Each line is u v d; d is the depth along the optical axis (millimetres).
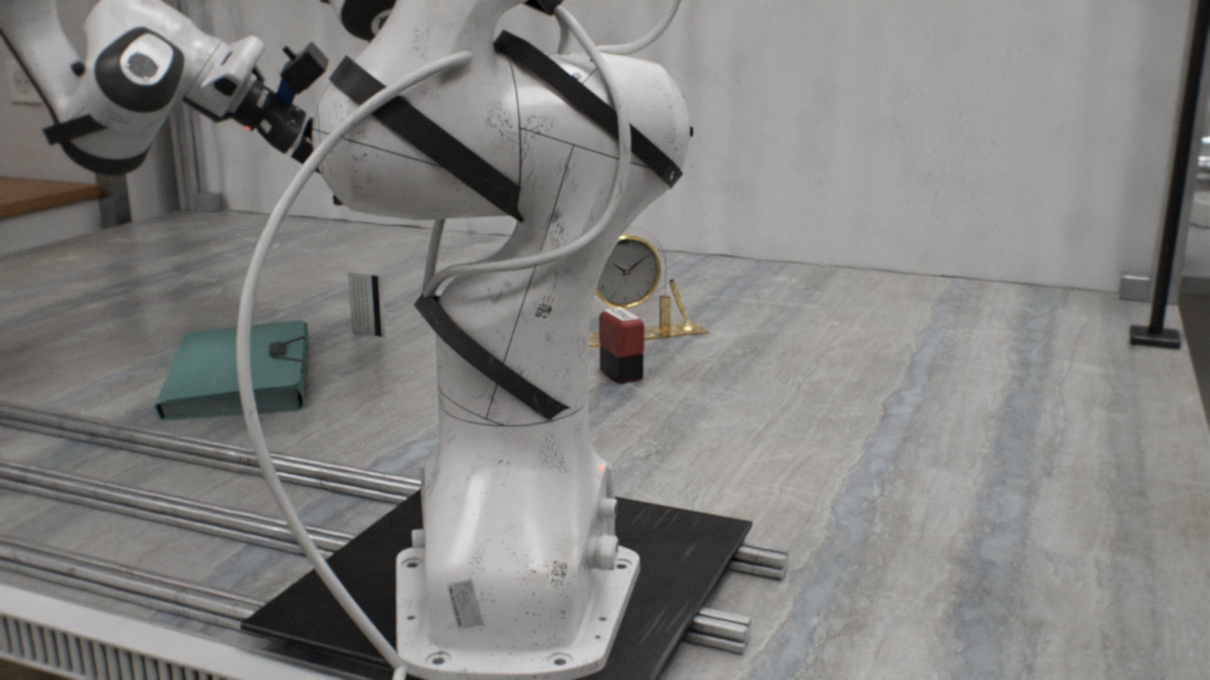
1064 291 1752
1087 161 1715
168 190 2425
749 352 1463
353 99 703
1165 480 1087
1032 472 1105
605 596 813
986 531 986
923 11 1746
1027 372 1388
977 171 1781
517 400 773
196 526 983
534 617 738
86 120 1263
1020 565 929
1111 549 955
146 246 2048
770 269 1886
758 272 1866
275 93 1377
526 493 770
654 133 747
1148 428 1214
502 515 760
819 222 1897
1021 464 1123
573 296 770
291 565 928
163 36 1285
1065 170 1728
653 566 874
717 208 1966
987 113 1750
